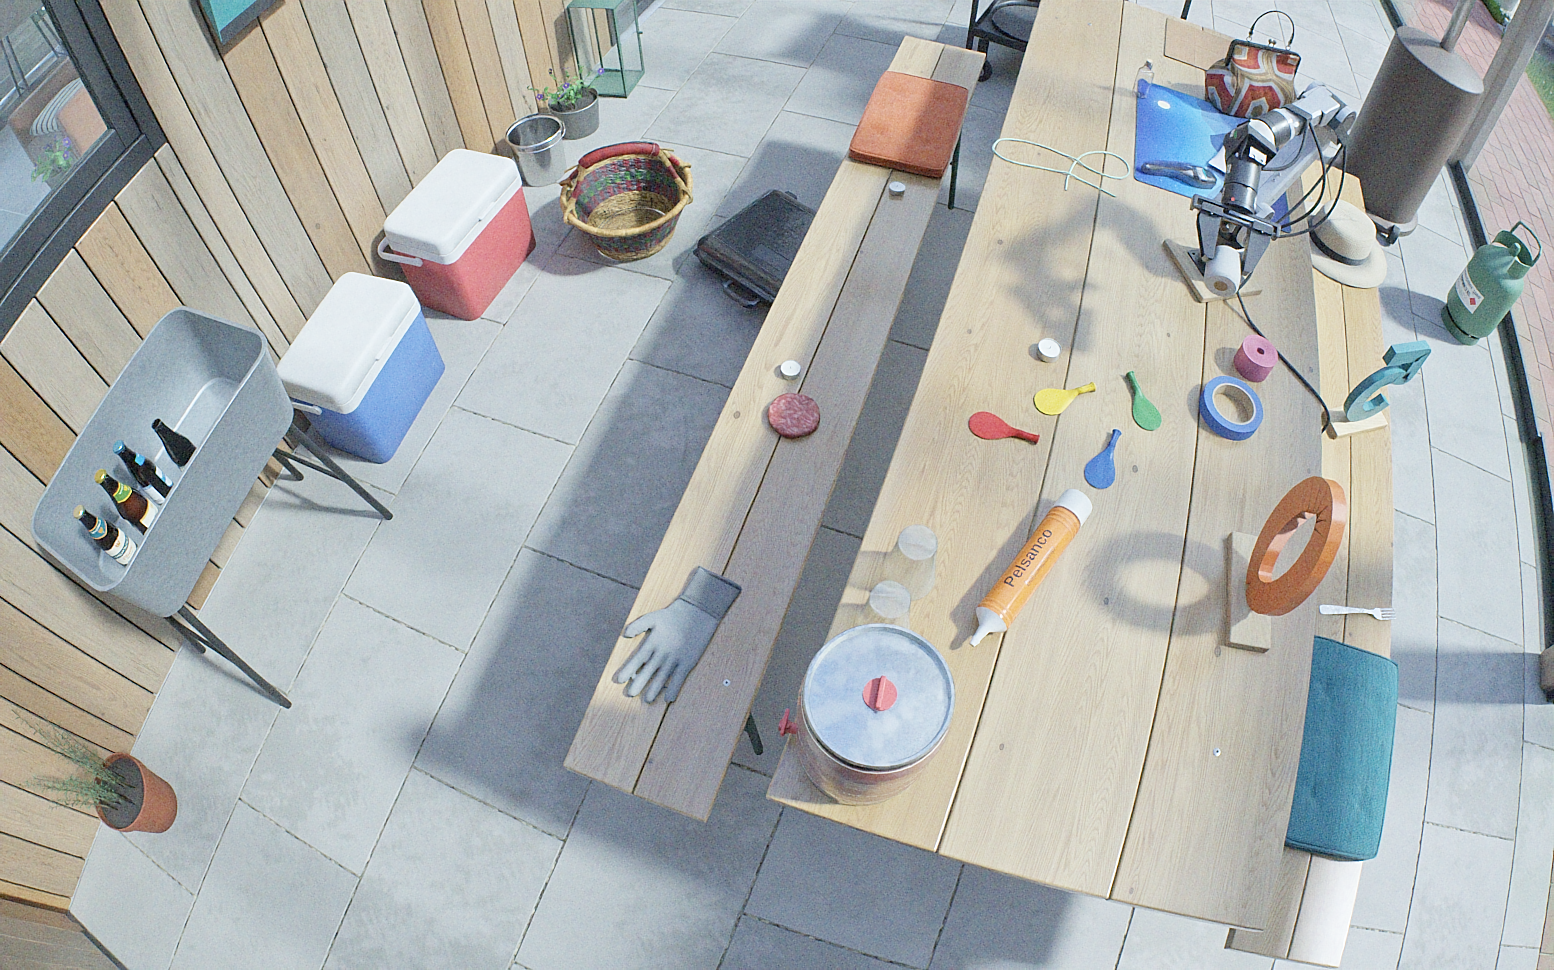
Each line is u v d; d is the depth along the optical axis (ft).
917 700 2.761
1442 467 6.967
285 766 5.794
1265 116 3.742
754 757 5.903
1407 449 7.081
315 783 5.739
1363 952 4.799
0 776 4.238
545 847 5.569
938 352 4.466
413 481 7.074
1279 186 4.195
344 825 5.585
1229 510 3.967
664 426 7.298
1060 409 4.265
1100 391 4.335
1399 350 4.592
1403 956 4.714
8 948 3.438
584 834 5.621
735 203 8.669
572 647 6.329
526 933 5.245
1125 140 5.432
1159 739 3.414
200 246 5.396
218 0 4.399
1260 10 11.538
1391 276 8.302
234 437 4.798
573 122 9.071
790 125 9.343
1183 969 4.948
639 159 8.315
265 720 5.977
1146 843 3.187
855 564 3.877
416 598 6.530
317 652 6.285
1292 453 4.130
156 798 5.230
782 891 5.419
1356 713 4.236
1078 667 3.601
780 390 5.566
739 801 5.745
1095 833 3.227
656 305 7.985
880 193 6.510
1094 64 5.939
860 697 2.769
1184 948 5.029
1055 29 6.201
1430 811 5.304
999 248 4.855
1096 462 4.101
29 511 4.375
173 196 4.952
